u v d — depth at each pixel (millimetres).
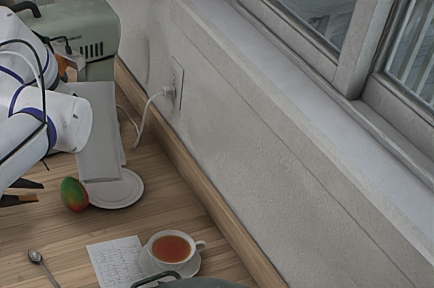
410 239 820
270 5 1138
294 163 1073
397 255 868
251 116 1167
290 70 1087
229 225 1352
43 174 1551
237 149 1260
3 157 899
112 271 1336
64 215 1452
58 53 1244
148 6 1483
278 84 1058
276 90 1046
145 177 1538
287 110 1011
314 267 1110
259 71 1086
